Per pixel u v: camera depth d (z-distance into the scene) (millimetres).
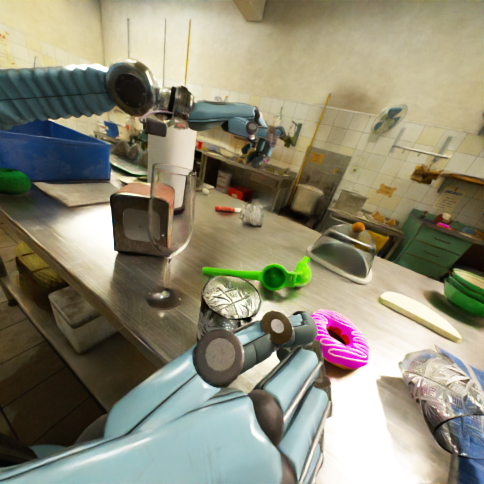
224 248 532
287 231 782
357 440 222
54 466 51
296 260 578
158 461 54
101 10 3945
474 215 2235
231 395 74
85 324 714
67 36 3726
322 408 107
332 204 2678
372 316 432
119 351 808
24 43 3355
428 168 2084
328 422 230
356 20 2229
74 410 765
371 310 451
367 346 309
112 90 276
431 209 2400
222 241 565
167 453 55
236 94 3135
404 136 2323
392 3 2062
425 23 1995
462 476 215
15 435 675
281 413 74
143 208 363
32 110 275
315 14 2384
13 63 3345
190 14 3112
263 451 62
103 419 67
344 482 189
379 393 278
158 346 258
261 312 358
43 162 594
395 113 2113
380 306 475
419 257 2164
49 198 531
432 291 628
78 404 783
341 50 2367
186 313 315
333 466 197
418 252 2126
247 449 61
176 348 262
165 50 3516
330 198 2913
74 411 762
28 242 399
